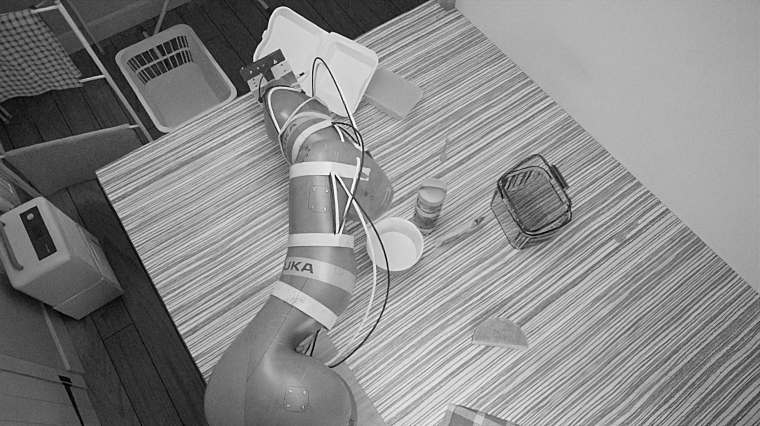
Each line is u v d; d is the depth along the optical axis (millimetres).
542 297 1315
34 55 1624
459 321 1286
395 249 1362
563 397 1207
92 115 2597
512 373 1231
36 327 1902
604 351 1256
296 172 909
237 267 1346
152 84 2654
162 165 1483
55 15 2586
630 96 1339
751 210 1214
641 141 1387
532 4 1461
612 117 1430
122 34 2844
